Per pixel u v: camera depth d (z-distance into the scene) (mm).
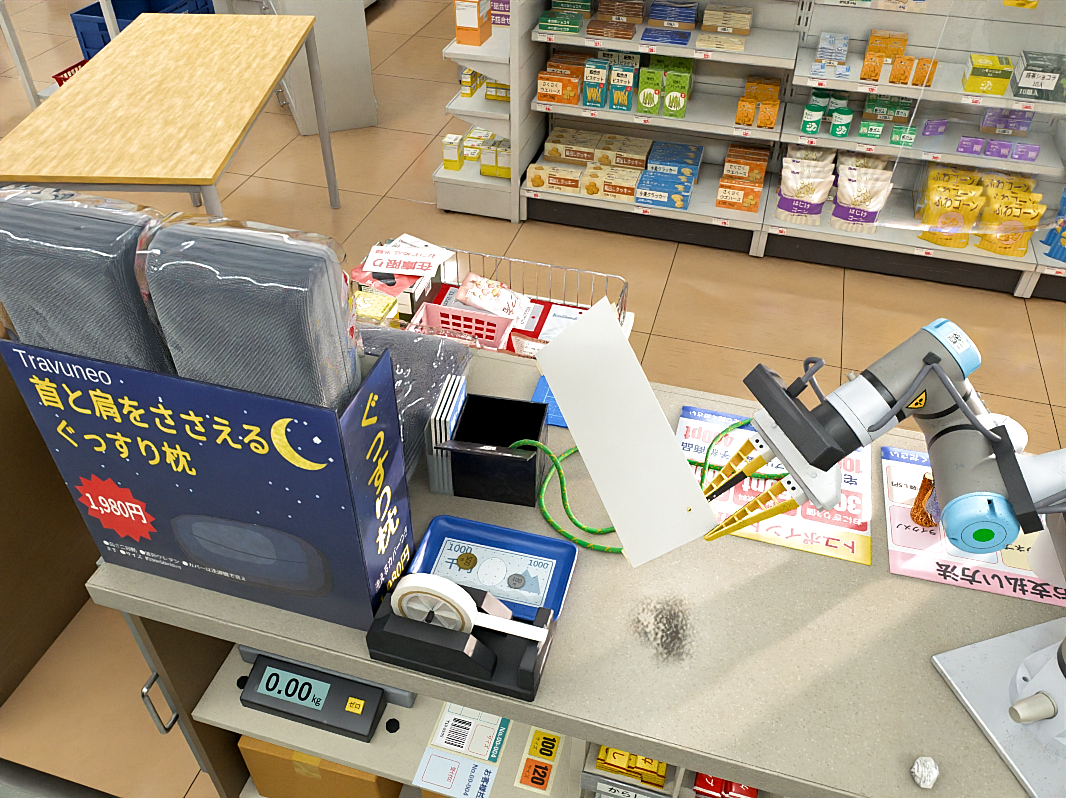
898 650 1027
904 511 1190
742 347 2772
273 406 822
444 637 957
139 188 2120
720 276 3082
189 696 1352
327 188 3554
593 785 1125
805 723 956
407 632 961
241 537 985
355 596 996
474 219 3373
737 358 2729
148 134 2262
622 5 3052
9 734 1776
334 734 1341
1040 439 2461
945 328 839
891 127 3026
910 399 841
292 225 3327
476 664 953
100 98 2437
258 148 3828
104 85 2507
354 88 3877
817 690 987
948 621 1058
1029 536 1158
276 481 897
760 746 936
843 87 2837
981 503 779
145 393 865
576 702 973
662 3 3030
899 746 937
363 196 3505
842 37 2951
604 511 1187
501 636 1012
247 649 1397
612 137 3422
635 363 948
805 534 1158
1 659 1796
